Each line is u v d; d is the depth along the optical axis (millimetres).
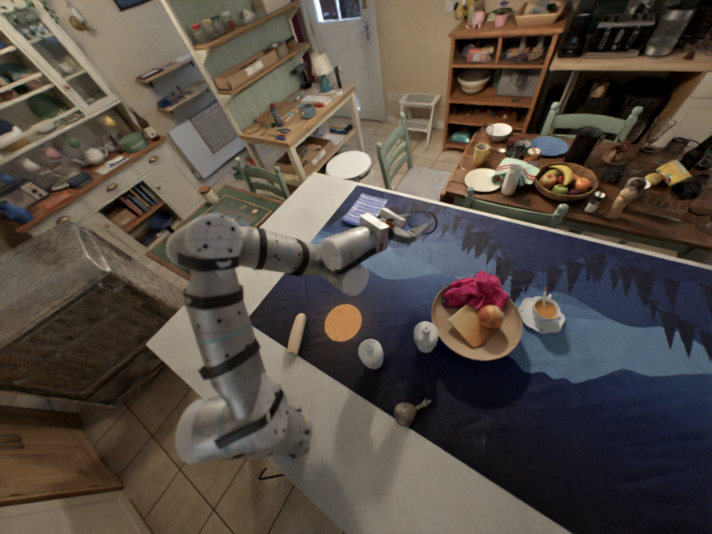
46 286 1300
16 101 1832
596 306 925
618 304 916
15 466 1267
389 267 1178
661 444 691
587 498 657
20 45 1756
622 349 834
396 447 787
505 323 905
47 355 1390
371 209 1407
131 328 1650
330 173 1916
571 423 749
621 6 1884
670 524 610
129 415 1809
